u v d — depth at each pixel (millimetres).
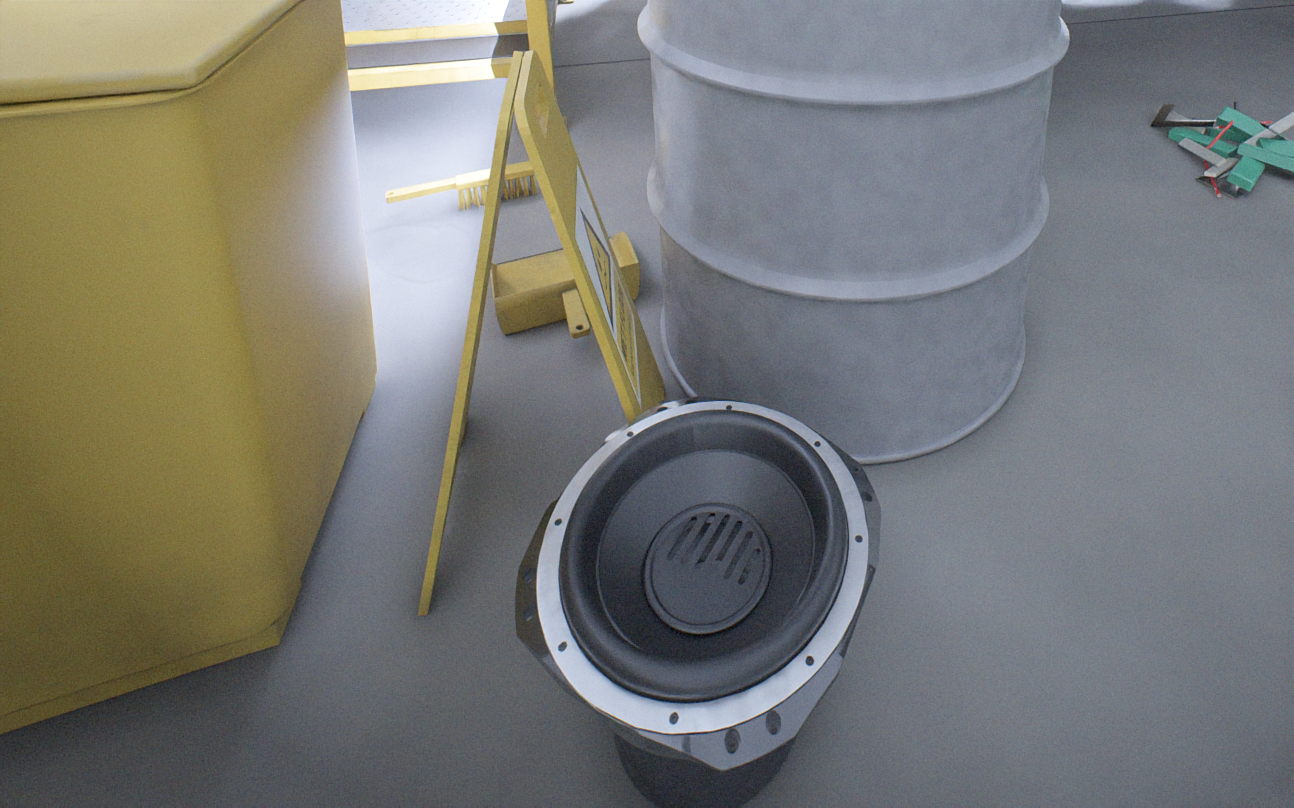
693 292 1093
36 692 781
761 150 943
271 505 803
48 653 770
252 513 785
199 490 754
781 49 894
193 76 624
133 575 766
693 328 1115
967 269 998
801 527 773
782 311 1002
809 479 795
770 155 940
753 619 708
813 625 660
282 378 820
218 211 689
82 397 693
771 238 975
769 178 950
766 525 796
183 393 716
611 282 987
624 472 803
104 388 695
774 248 978
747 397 1071
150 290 676
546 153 824
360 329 1080
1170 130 1981
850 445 1049
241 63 734
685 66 964
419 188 1590
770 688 625
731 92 933
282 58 828
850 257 959
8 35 686
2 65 622
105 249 655
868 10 862
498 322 1267
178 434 728
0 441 688
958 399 1075
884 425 1043
